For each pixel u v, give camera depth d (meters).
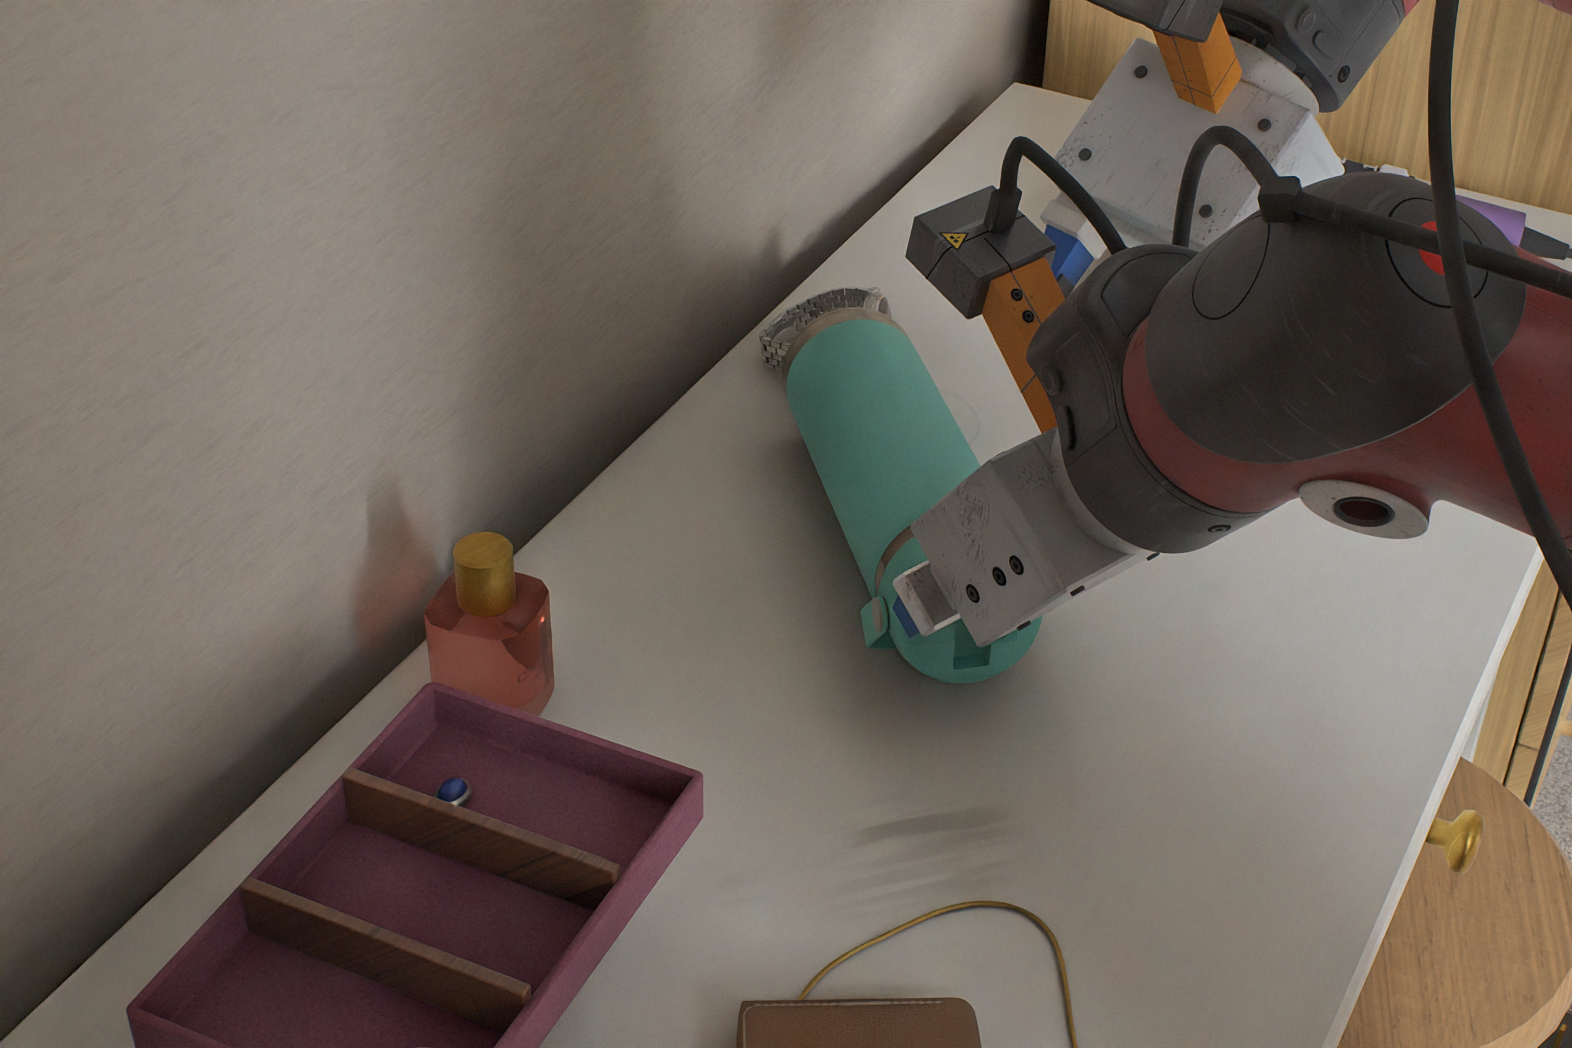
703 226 1.238
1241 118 0.994
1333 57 0.995
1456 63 1.451
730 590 1.077
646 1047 0.847
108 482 0.846
